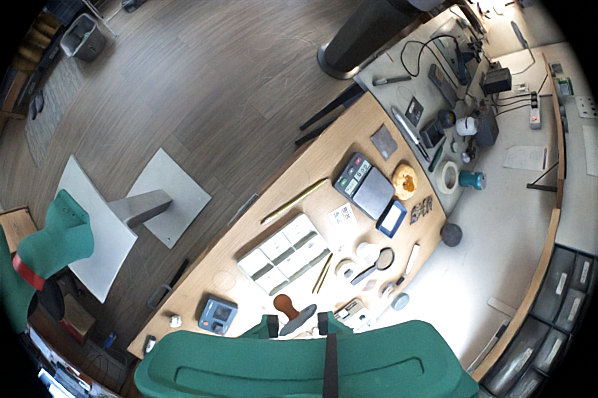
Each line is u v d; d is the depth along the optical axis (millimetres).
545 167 292
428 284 501
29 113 490
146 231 1013
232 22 947
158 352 77
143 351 371
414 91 482
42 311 511
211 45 949
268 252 417
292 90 1114
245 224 402
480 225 467
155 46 847
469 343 262
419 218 515
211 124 1035
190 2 831
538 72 368
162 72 901
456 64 522
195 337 105
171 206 1027
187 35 892
